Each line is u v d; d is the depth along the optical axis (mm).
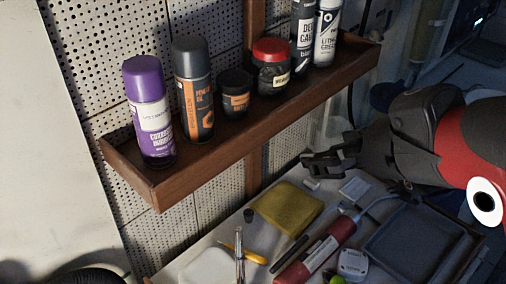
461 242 1018
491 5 1504
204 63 682
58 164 697
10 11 532
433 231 1080
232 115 827
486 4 1528
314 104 884
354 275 965
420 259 1019
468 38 2063
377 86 1281
